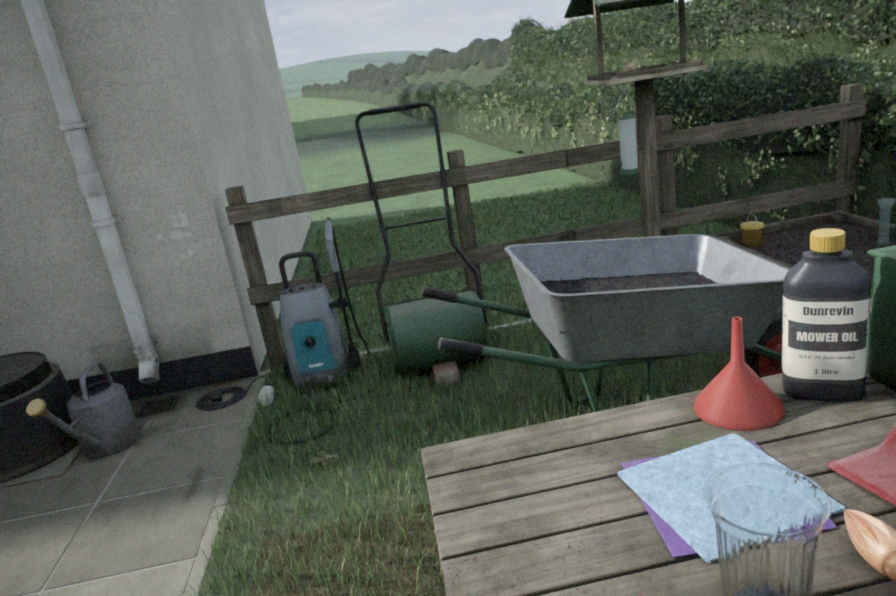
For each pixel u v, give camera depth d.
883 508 0.712
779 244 3.230
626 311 1.863
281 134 5.948
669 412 0.959
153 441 2.777
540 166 3.189
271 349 3.283
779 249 3.151
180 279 3.096
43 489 2.533
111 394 2.703
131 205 2.966
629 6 2.860
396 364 2.898
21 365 2.791
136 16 2.749
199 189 2.989
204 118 3.166
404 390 2.878
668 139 3.243
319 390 3.006
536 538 0.752
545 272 2.379
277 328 3.288
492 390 2.720
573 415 2.469
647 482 0.803
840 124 3.438
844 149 3.443
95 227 2.862
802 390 0.934
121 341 3.141
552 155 3.182
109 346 3.140
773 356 2.206
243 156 3.966
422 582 1.756
